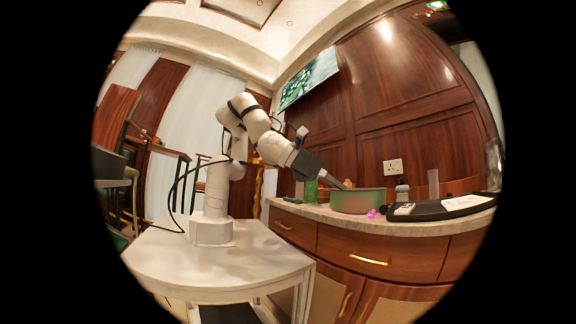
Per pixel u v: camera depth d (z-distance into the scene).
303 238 0.435
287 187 1.324
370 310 0.125
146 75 0.833
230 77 2.012
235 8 1.440
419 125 0.487
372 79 0.785
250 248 0.282
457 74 0.247
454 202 0.165
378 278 0.191
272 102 2.420
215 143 1.712
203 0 0.902
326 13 1.591
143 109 0.878
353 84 0.928
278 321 0.290
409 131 0.538
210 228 0.246
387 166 0.596
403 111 0.571
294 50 2.348
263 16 1.769
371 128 0.734
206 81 1.698
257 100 2.295
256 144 0.395
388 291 0.135
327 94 1.165
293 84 1.588
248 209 1.784
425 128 0.460
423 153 0.455
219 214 0.290
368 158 0.719
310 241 0.404
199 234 0.222
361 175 0.730
